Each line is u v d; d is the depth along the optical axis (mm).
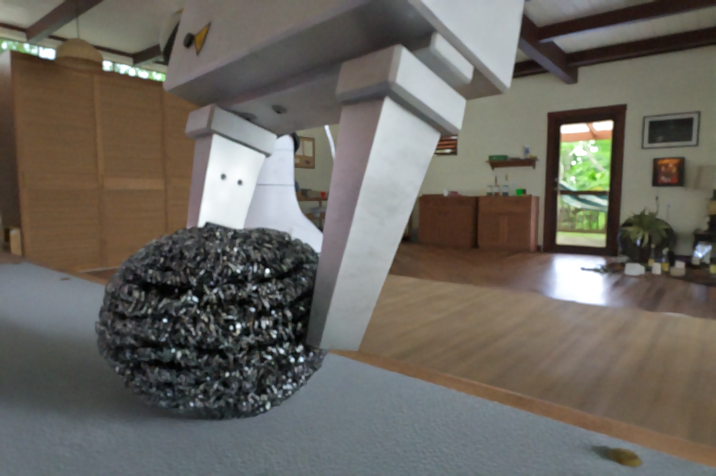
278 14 133
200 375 112
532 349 372
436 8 108
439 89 121
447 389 154
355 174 118
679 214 5840
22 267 412
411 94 114
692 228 5766
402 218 128
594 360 347
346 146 122
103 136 5172
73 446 119
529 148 6970
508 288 4187
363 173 116
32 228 4713
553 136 6737
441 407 141
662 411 265
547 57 5330
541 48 5141
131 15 4719
